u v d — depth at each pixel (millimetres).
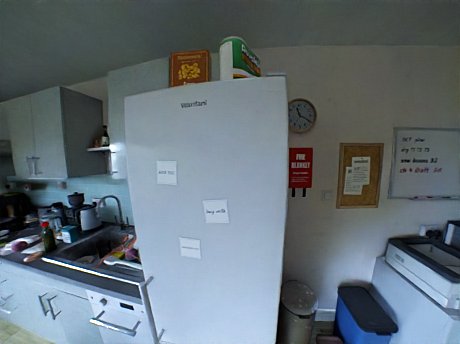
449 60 745
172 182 421
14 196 1287
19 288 762
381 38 744
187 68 579
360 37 756
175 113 398
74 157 935
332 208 977
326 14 634
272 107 361
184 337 504
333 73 871
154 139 416
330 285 1044
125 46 810
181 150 407
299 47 880
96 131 1098
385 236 941
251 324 450
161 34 754
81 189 1272
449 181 823
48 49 735
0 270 777
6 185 1401
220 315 462
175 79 585
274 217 393
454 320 496
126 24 659
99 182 1225
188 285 463
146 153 425
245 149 383
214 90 376
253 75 530
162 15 635
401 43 761
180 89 388
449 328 506
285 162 373
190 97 387
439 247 744
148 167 429
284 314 814
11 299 804
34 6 501
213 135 390
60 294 687
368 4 561
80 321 692
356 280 1010
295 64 899
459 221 760
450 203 845
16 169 980
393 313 767
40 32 621
